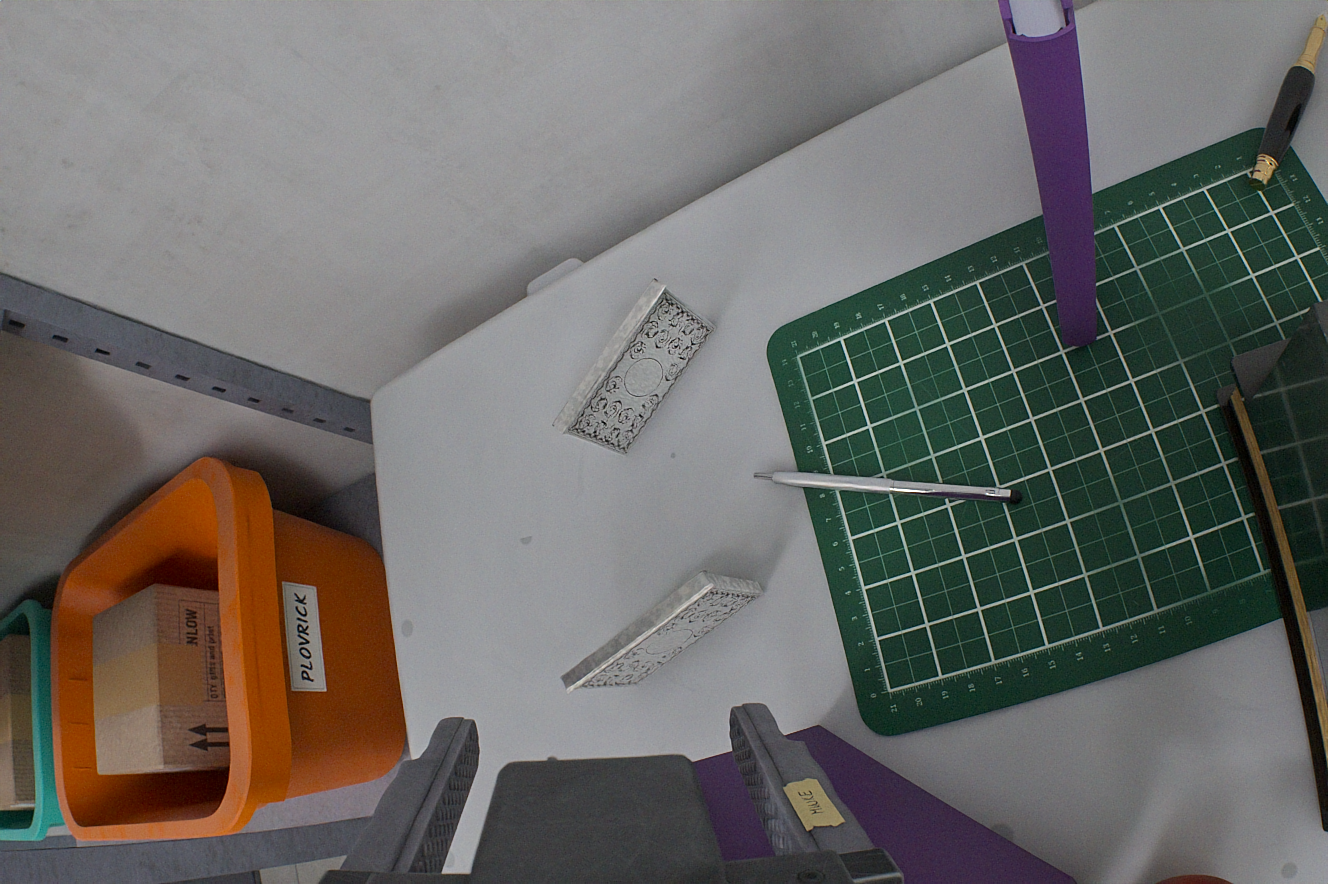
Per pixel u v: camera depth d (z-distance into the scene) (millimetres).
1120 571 303
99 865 375
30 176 397
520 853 88
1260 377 247
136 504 862
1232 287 299
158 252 501
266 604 646
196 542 837
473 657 480
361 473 934
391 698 792
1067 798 293
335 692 725
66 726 818
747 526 405
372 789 812
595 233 619
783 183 442
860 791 290
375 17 386
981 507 343
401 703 805
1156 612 291
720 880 86
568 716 434
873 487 365
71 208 434
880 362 385
